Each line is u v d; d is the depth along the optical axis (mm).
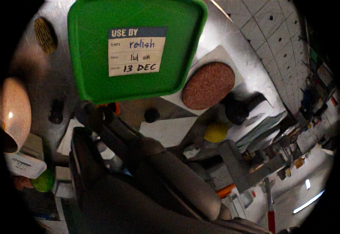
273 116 622
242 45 220
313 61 1537
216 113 377
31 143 185
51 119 175
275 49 1543
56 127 220
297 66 2093
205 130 435
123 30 96
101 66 114
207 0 142
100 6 74
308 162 4602
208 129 388
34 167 187
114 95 145
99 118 71
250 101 396
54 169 307
